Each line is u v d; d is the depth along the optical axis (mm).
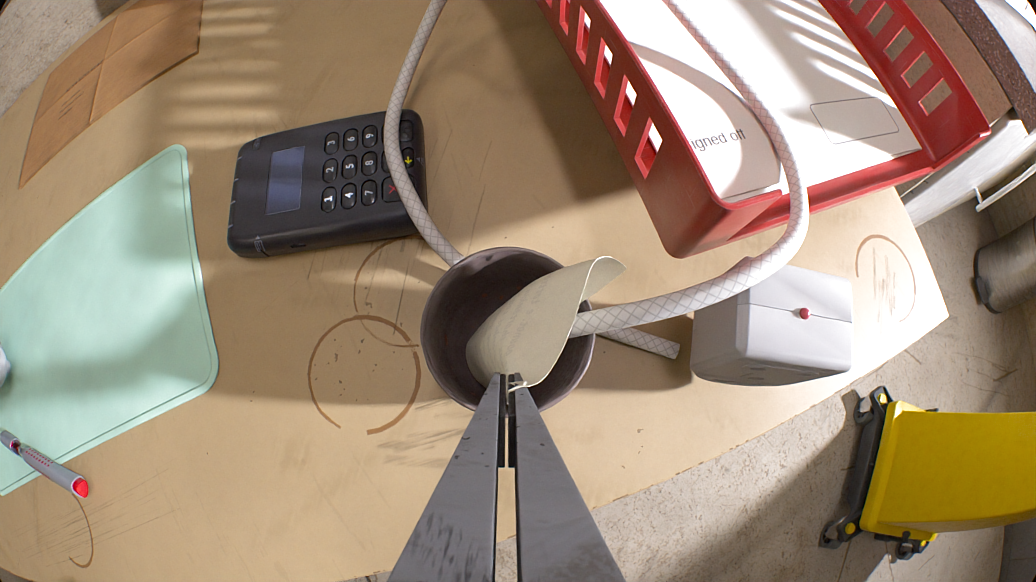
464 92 316
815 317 176
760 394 260
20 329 261
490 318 215
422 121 309
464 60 325
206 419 252
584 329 191
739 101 232
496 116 310
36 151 314
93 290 272
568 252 284
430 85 318
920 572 826
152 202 292
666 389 261
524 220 289
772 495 920
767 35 250
